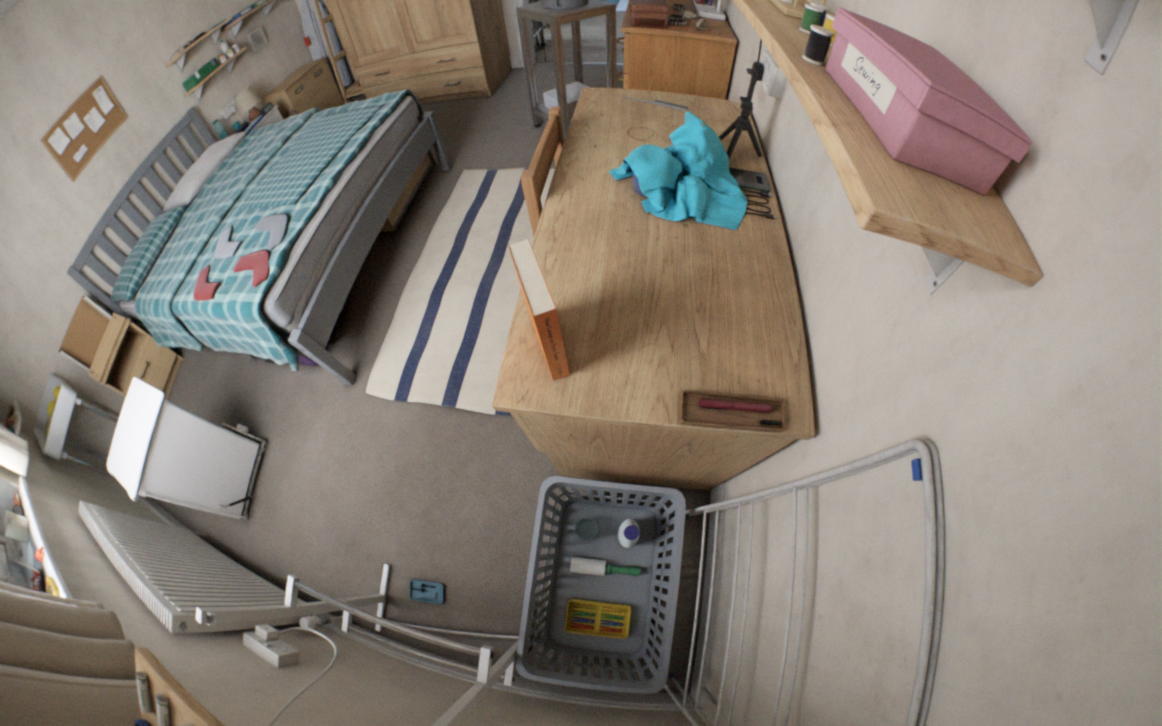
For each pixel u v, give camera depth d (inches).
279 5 63.46
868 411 18.18
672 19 45.13
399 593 44.04
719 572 40.84
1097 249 4.32
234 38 54.51
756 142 33.72
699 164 30.88
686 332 26.67
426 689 30.34
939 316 12.75
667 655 32.89
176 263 44.01
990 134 6.03
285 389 57.68
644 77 52.02
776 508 28.94
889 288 16.74
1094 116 2.96
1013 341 8.39
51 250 22.33
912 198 7.62
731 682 28.25
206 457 39.36
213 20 43.58
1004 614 6.23
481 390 56.42
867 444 17.84
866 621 13.91
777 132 32.97
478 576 45.47
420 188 78.22
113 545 17.58
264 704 15.41
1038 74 4.56
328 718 18.16
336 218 49.71
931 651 8.64
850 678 13.22
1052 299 6.48
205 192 53.08
